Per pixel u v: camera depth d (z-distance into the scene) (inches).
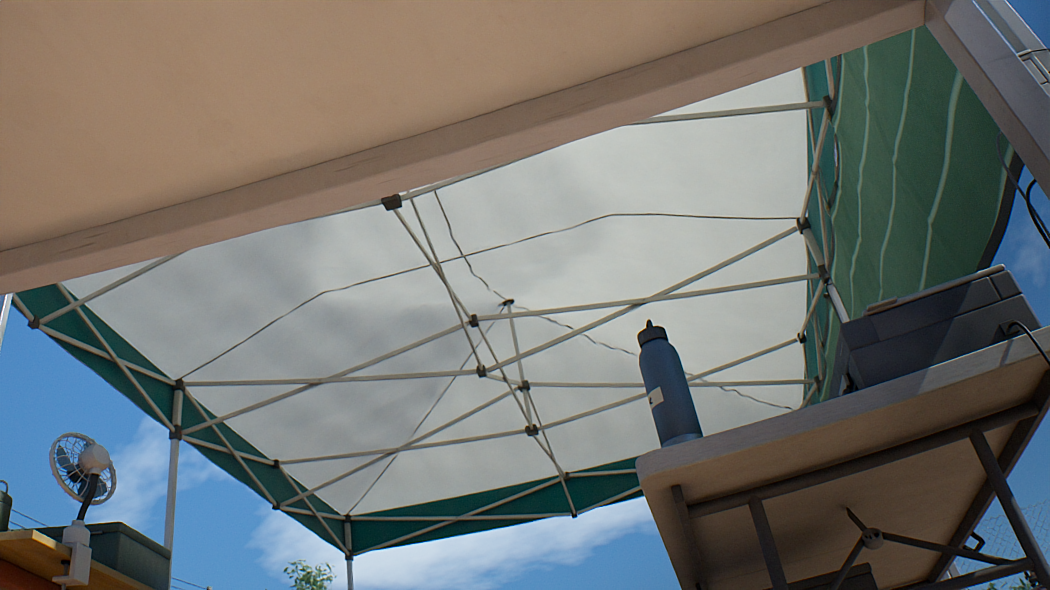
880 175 87.74
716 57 31.21
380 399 194.82
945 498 62.51
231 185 36.19
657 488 52.49
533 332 198.05
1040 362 45.79
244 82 32.43
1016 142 24.70
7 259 38.39
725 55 31.10
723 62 30.92
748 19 31.25
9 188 36.09
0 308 69.89
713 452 50.12
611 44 31.80
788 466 52.25
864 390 48.67
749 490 53.52
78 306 140.99
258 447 185.91
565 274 178.16
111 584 63.78
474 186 152.64
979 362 46.50
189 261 150.37
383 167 33.92
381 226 157.87
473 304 190.61
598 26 31.21
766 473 52.69
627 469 197.06
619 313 140.09
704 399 193.35
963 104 62.01
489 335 200.01
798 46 30.22
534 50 31.86
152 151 34.73
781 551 66.98
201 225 35.52
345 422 193.82
